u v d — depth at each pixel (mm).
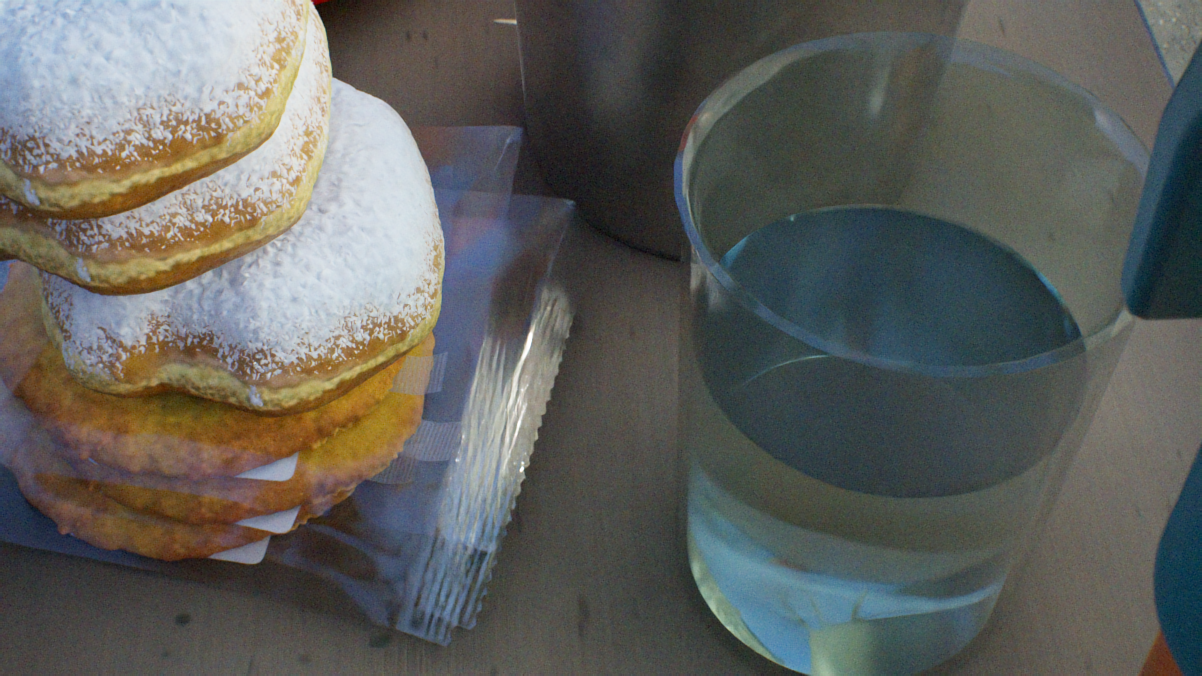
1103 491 413
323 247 365
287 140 348
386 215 372
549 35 428
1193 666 137
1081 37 522
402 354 379
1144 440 423
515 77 505
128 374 365
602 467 415
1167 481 415
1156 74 512
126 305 359
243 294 357
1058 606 392
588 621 387
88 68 303
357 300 365
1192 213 163
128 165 309
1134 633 388
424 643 382
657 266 458
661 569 396
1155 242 167
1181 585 137
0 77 303
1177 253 167
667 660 381
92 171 307
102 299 359
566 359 436
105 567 394
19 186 310
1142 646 385
